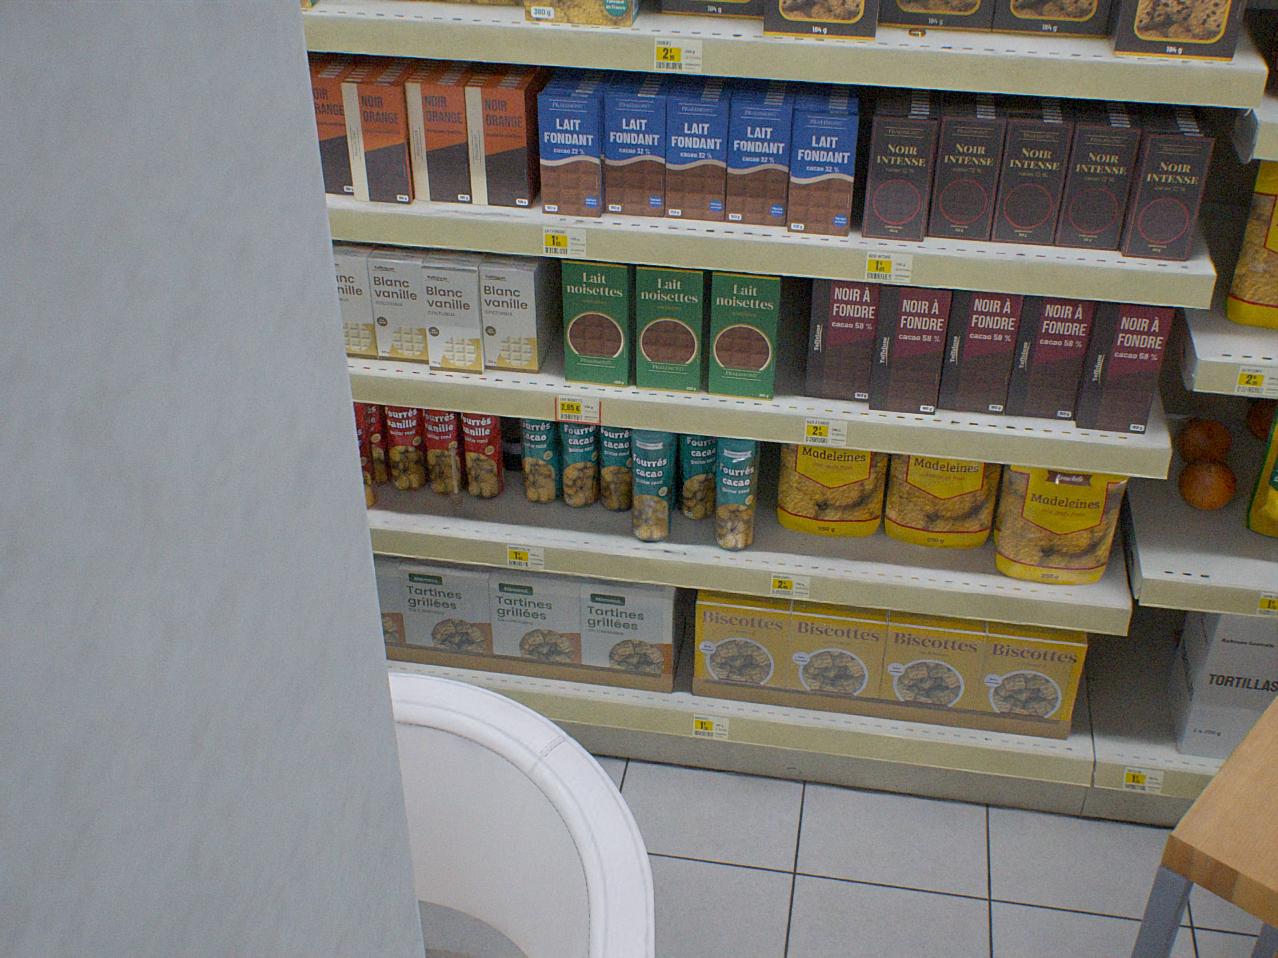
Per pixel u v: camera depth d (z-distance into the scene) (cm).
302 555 19.2
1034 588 217.1
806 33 176.4
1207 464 218.6
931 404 202.9
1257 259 190.6
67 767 13.7
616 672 242.3
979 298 194.7
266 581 18.1
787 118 184.9
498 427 229.1
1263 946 178.7
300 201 17.9
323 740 20.7
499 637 242.6
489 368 213.6
